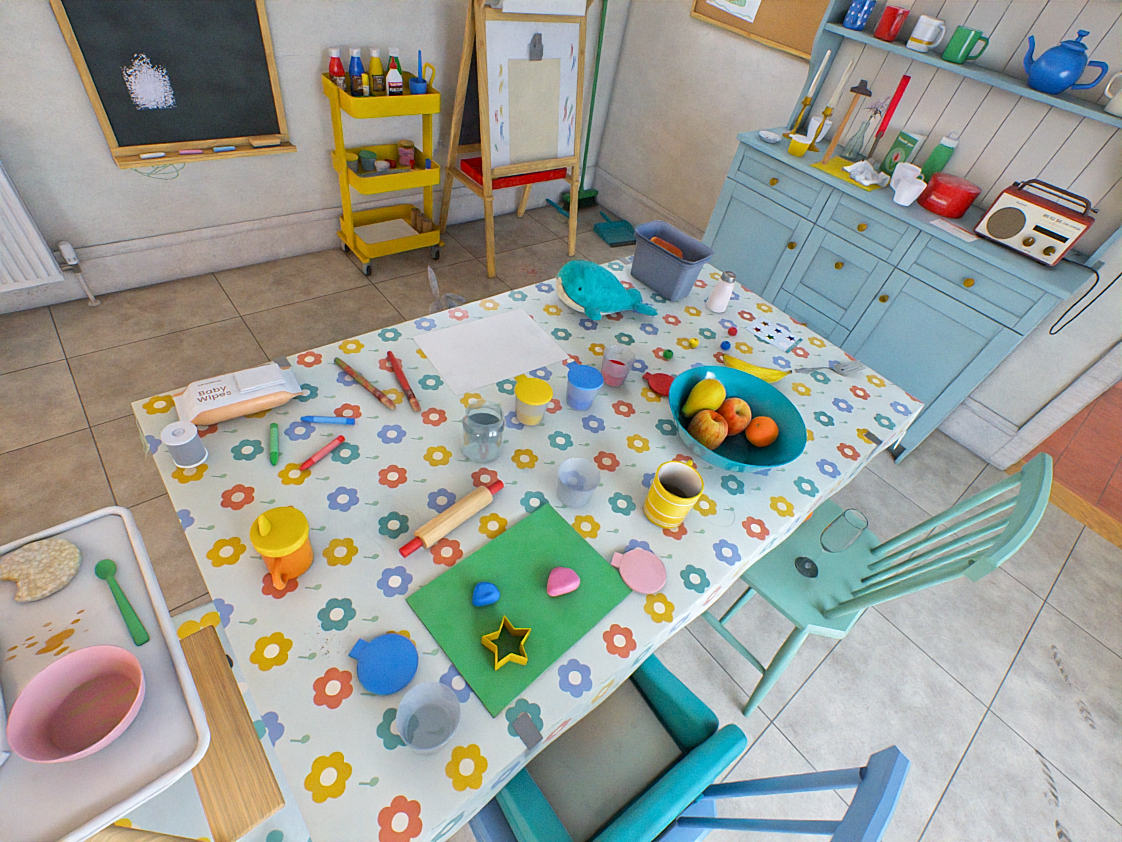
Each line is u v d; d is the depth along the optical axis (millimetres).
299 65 2188
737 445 1126
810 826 650
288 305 2392
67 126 1875
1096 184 1841
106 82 1858
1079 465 2515
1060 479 2422
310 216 2593
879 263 2055
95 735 626
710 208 3051
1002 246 1850
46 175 1922
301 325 2314
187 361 2064
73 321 2113
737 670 1575
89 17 1737
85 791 595
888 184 2122
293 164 2412
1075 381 2092
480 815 872
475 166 2761
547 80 2479
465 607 796
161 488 1680
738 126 2754
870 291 2117
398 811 622
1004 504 1073
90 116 1896
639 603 851
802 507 1047
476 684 725
